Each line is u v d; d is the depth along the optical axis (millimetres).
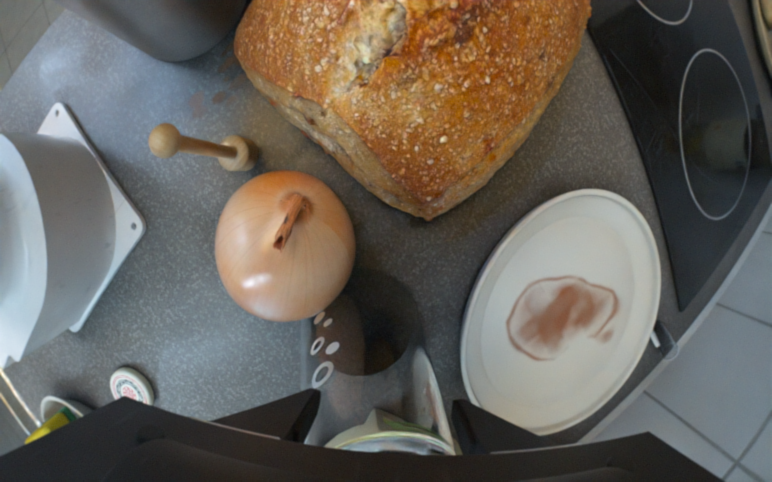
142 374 215
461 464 54
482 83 127
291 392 232
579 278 245
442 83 126
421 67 122
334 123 145
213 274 213
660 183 247
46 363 200
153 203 201
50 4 834
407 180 151
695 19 233
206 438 52
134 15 116
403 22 120
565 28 136
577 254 242
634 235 242
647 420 251
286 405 99
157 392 218
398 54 121
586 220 239
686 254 264
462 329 221
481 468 52
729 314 261
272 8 128
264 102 203
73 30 171
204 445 50
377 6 115
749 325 230
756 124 265
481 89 129
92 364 207
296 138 209
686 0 229
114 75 183
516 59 127
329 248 155
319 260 151
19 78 166
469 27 115
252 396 229
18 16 803
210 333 218
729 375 214
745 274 275
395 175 151
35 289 125
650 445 50
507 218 235
